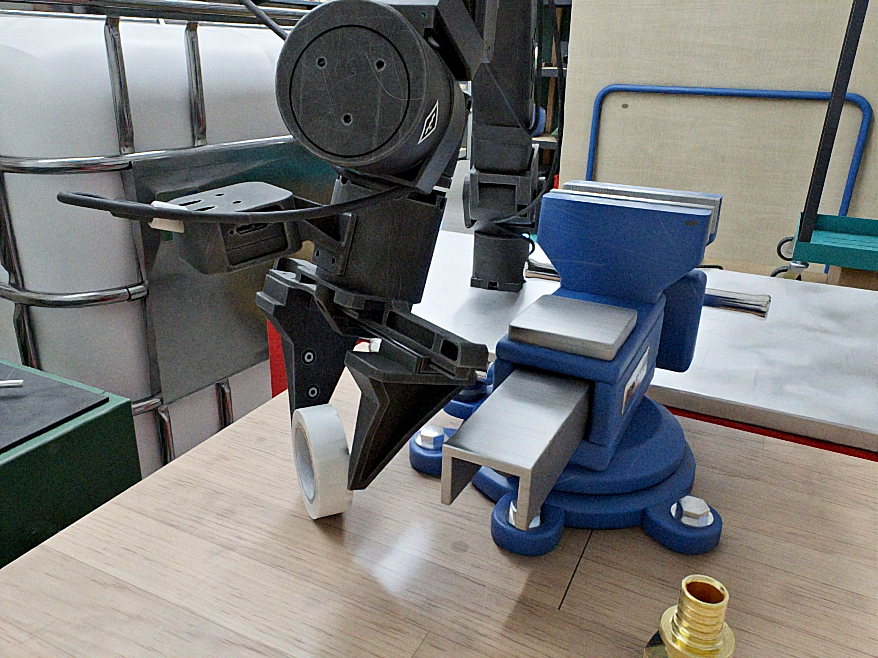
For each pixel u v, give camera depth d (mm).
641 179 2906
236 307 1368
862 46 2418
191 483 413
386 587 338
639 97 2790
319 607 326
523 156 666
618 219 436
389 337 338
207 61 1261
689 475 409
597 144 2932
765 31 2523
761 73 2576
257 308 1416
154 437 1322
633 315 390
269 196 308
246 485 412
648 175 2888
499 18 579
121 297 1167
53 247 1139
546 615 325
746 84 2610
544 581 345
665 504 384
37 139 1078
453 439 305
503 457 293
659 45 2689
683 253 423
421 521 385
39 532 536
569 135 2970
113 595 330
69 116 1078
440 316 682
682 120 2752
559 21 4877
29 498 538
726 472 438
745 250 2831
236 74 1307
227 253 297
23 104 1064
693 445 467
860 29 1637
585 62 2831
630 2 2679
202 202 310
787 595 342
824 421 510
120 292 1165
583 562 358
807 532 387
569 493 385
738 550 371
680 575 352
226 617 319
